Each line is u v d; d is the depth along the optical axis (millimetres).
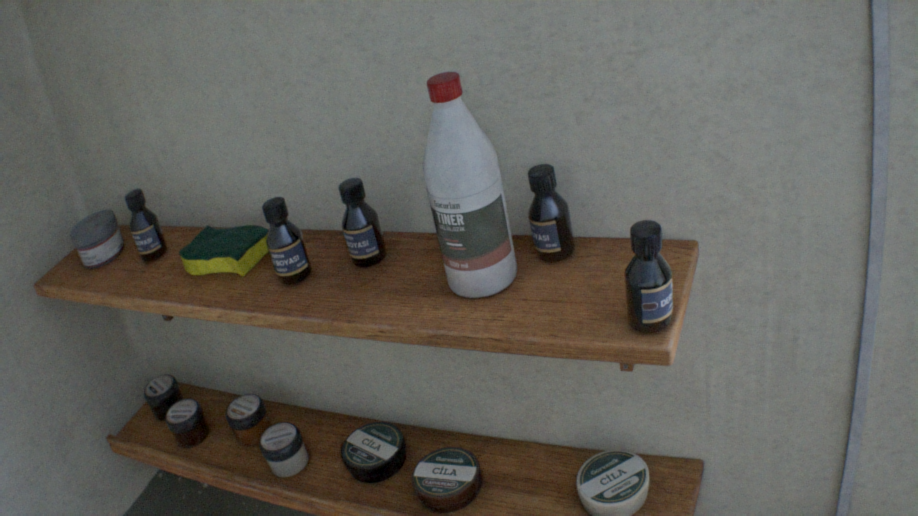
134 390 1296
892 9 599
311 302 842
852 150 678
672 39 703
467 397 1031
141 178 1086
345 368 1099
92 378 1205
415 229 930
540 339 710
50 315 1124
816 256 745
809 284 762
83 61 1023
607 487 888
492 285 775
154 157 1052
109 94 1031
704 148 742
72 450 1157
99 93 1039
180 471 1112
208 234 981
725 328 829
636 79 737
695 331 846
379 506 977
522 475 974
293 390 1173
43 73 1073
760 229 757
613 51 732
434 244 892
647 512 877
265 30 875
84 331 1191
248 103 937
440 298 798
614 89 751
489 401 1019
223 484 1072
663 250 784
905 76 621
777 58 669
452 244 759
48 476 1106
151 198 1097
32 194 1086
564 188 826
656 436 940
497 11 759
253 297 877
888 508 852
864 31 620
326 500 985
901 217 685
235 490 1066
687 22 689
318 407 1168
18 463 1050
